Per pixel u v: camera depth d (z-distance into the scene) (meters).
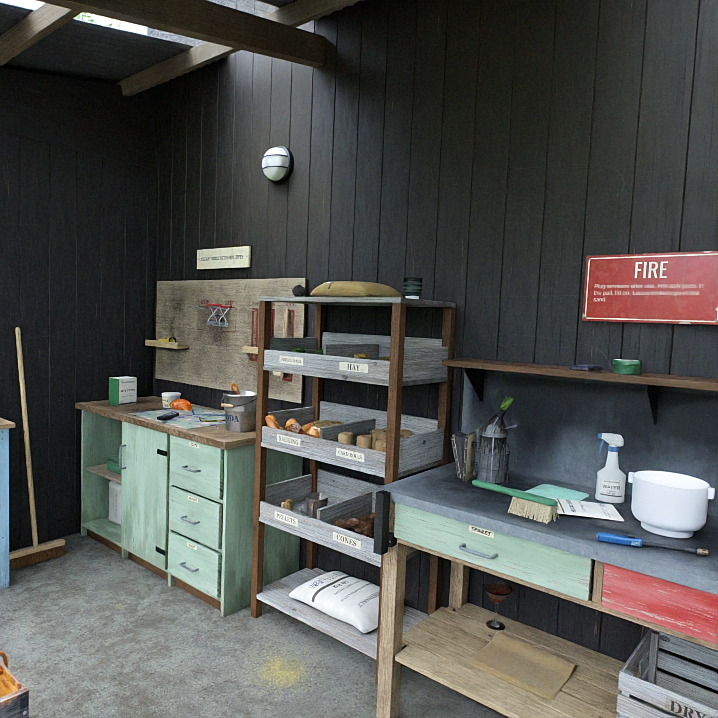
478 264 2.403
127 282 3.817
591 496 2.014
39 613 2.702
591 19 2.086
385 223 2.702
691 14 1.886
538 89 2.218
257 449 2.687
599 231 2.091
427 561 2.609
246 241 3.341
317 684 2.261
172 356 3.813
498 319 2.354
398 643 2.055
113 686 2.199
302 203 3.044
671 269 1.931
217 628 2.635
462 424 2.461
